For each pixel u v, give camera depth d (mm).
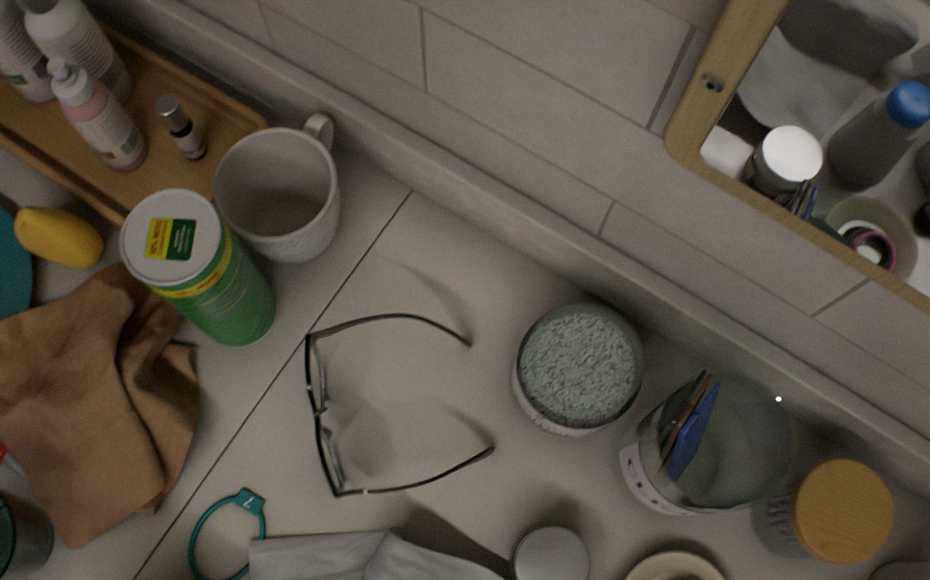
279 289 681
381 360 664
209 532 624
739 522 625
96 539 622
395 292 680
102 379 600
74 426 610
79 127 621
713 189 458
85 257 651
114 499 614
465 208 671
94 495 616
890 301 444
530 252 672
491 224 668
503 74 483
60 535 617
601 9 378
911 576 550
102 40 654
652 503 577
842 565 614
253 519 627
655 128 439
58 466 620
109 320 618
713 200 468
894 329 467
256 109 730
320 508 630
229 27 664
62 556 617
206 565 617
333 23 551
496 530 625
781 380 594
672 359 663
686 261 557
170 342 668
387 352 666
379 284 682
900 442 563
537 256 670
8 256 680
